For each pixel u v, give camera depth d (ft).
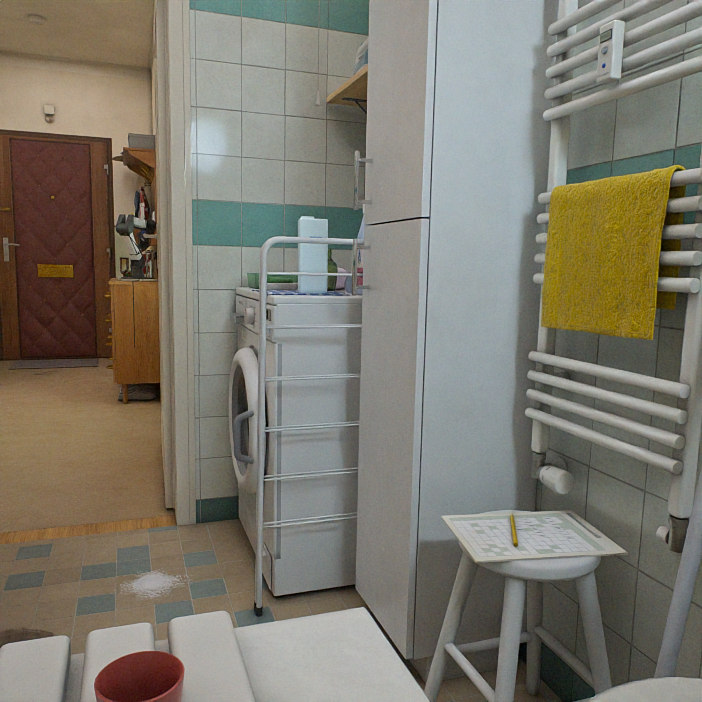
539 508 4.833
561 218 4.000
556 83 4.145
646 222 3.347
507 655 3.628
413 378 4.423
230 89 7.076
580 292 3.850
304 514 5.880
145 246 14.770
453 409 4.516
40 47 17.897
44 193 19.062
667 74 3.225
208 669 1.721
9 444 10.686
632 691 2.455
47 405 13.583
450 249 4.336
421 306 4.331
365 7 7.438
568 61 3.932
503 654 3.640
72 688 1.762
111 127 19.496
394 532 4.814
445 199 4.274
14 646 1.804
